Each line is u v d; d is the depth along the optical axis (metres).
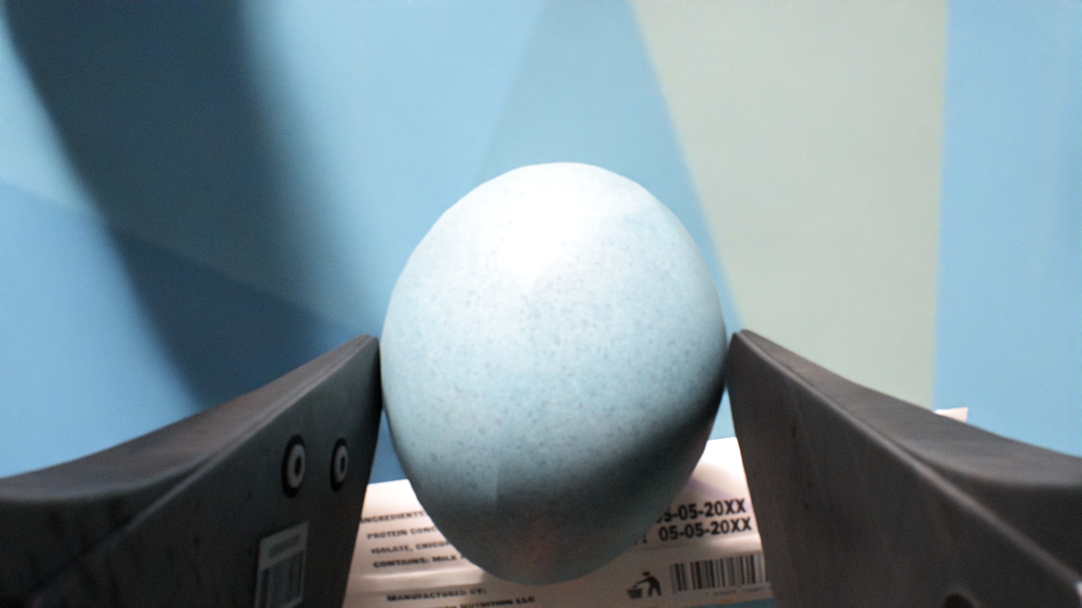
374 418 0.137
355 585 0.187
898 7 0.151
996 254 0.169
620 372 0.117
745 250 0.169
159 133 0.161
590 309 0.116
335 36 0.154
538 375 0.116
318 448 0.108
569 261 0.118
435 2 0.151
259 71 0.156
